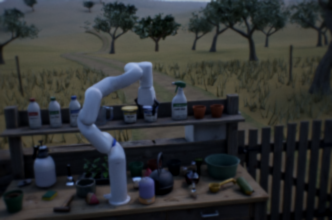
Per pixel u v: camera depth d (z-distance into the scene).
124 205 1.989
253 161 2.814
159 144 2.513
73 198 2.089
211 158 2.423
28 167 2.417
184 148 2.541
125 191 2.008
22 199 1.961
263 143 2.788
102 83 1.872
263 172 2.850
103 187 2.221
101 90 1.864
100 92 1.818
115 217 1.986
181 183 2.246
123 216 1.992
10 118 2.272
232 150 2.542
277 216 2.968
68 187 2.236
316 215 3.015
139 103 2.026
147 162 2.372
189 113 2.483
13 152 2.328
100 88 1.863
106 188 2.206
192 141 2.558
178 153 2.544
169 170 2.359
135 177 2.332
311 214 3.010
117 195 1.987
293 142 2.822
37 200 2.077
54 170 2.251
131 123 2.320
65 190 2.195
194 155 2.565
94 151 2.454
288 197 2.938
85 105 1.795
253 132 2.753
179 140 2.812
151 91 1.972
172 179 2.123
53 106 2.236
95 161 2.256
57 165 2.441
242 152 2.781
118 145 2.049
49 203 2.037
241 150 2.763
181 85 2.332
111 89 1.884
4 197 1.945
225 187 2.173
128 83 1.863
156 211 2.013
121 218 1.993
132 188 2.196
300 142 2.831
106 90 1.872
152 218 2.020
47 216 1.896
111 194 2.010
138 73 1.863
